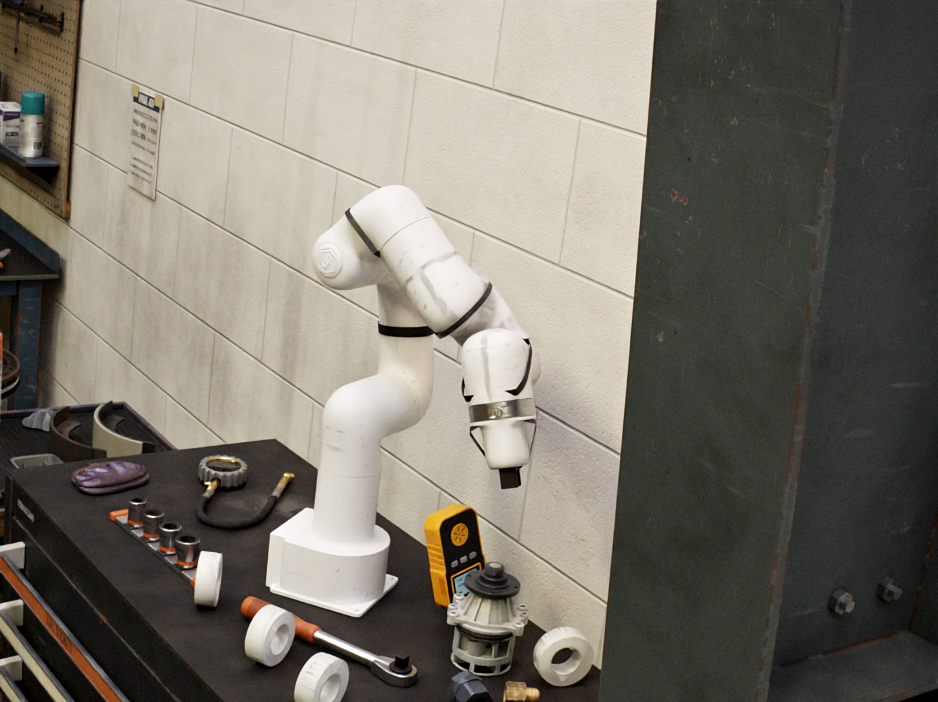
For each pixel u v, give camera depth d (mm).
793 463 1155
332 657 1651
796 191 1103
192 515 2129
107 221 3350
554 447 2040
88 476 2161
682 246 1219
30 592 2029
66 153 3495
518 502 2116
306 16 2543
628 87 1873
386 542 1944
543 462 2062
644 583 1329
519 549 2120
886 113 1239
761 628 1207
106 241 3362
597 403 1959
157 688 1804
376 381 1912
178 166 3011
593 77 1928
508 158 2090
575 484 2007
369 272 1843
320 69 2512
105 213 3358
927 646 1464
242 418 2831
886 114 1239
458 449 2233
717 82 1155
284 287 2660
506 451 1728
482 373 1736
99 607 1935
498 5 2088
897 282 1313
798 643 1394
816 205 1088
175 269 3050
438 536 1883
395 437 2378
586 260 1961
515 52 2062
